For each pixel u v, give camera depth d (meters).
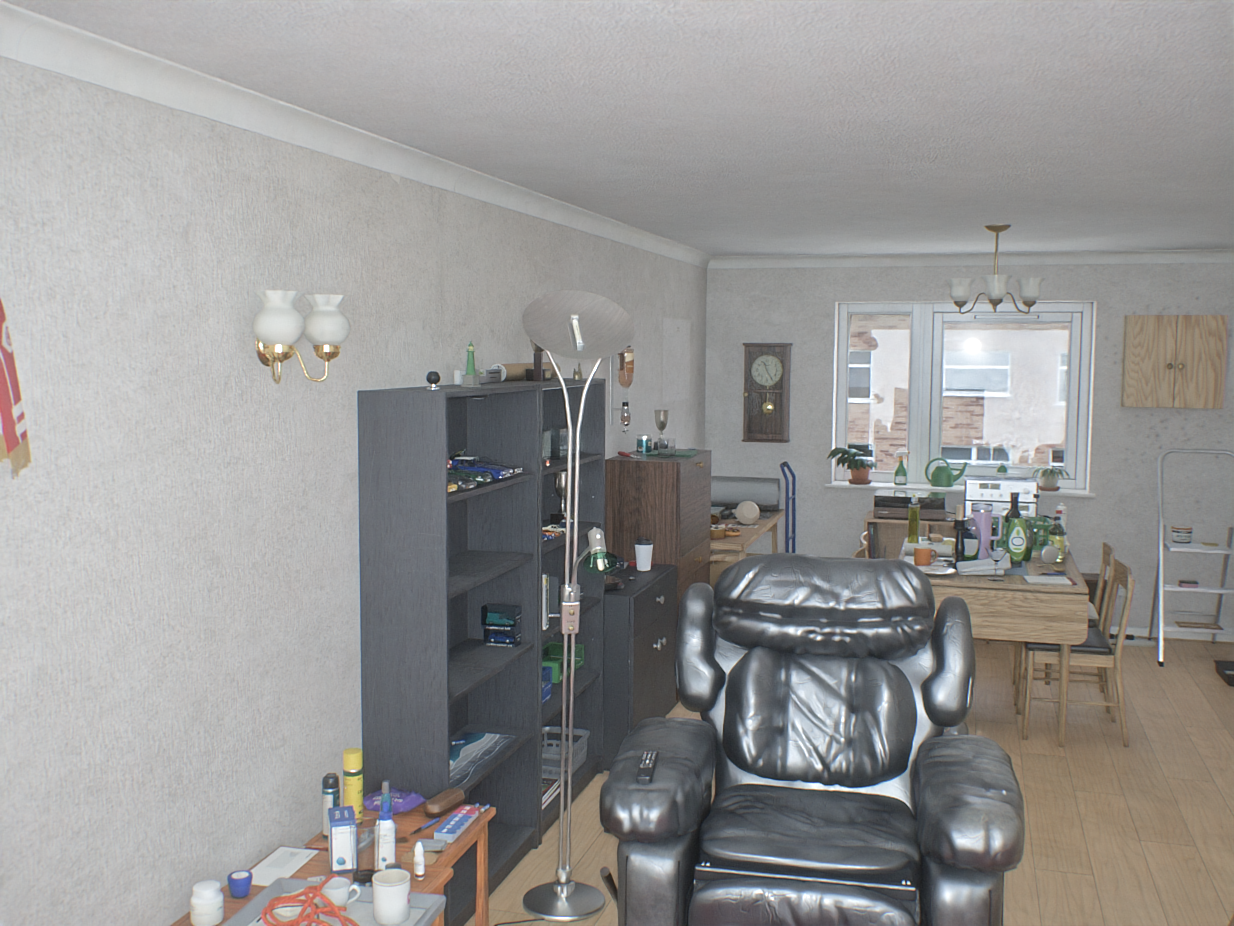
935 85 2.806
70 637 2.480
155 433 2.719
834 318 8.075
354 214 3.559
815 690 3.761
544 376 4.742
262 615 3.157
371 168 3.651
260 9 2.202
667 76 2.729
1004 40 2.392
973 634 5.561
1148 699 6.367
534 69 2.668
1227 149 3.679
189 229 2.814
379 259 3.718
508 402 4.312
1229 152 3.735
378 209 3.701
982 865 3.019
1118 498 7.687
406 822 3.454
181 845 2.857
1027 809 4.839
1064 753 5.510
